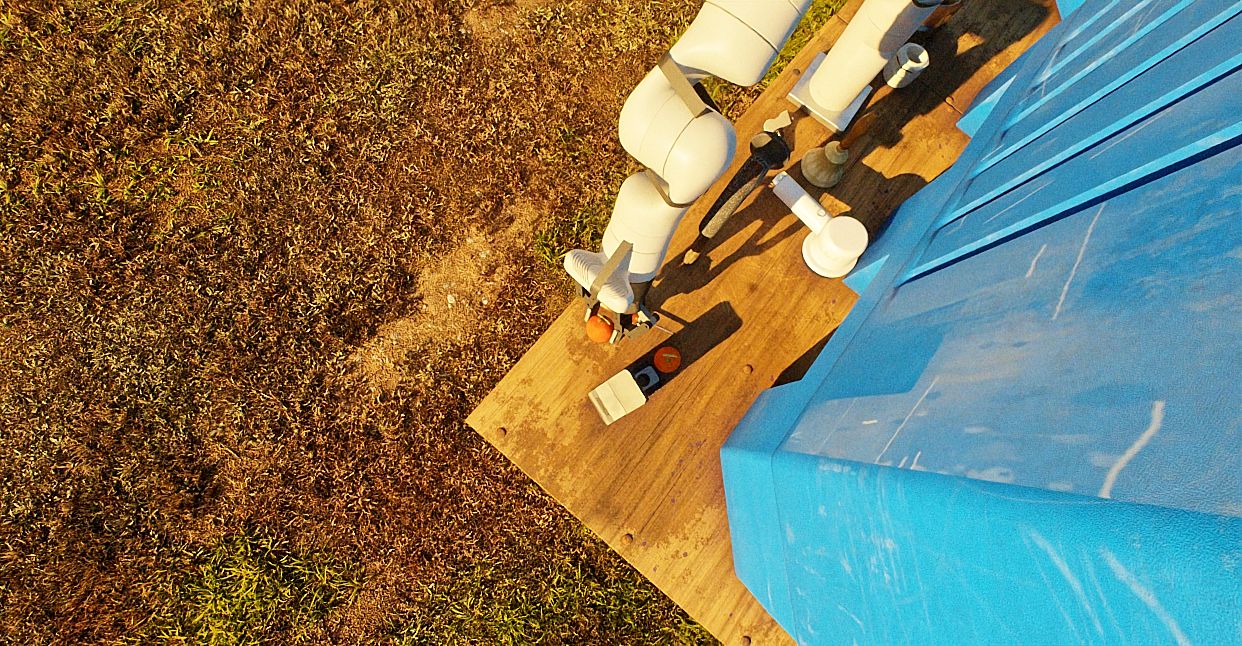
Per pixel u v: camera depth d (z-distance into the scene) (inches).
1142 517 6.56
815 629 16.15
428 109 54.65
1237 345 7.07
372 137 52.83
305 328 47.73
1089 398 8.57
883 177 33.55
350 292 49.07
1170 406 7.27
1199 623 5.84
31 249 45.69
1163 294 8.79
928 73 36.13
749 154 32.51
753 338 29.70
